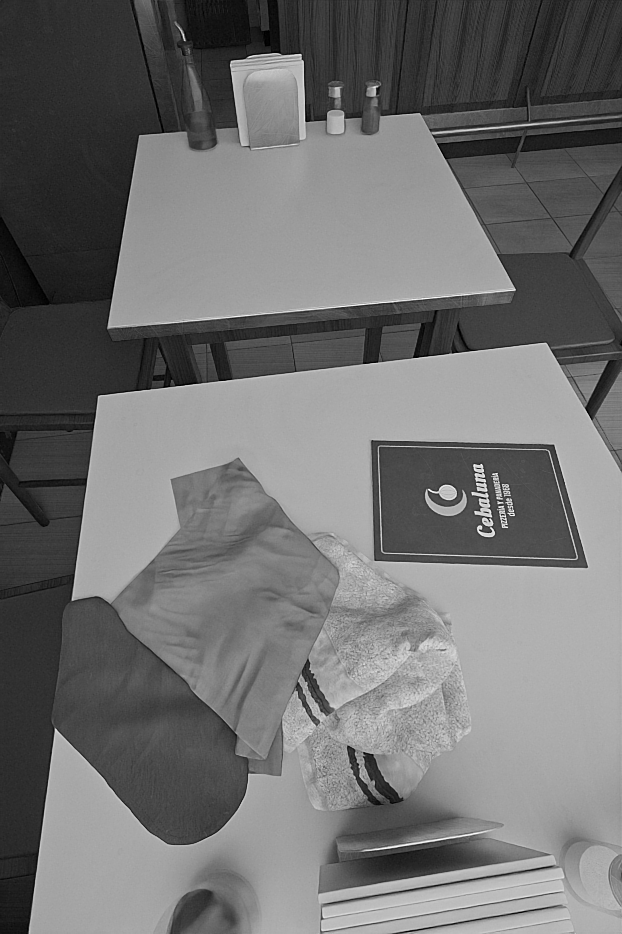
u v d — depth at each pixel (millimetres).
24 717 688
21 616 766
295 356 1721
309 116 2186
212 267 779
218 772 401
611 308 1142
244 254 796
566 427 590
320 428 598
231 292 744
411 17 1940
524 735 414
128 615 472
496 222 2141
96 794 398
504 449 570
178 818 385
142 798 394
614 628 460
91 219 1569
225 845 378
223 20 3257
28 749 666
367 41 1988
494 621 466
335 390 631
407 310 743
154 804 392
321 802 383
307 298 732
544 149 2476
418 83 2136
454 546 506
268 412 614
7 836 614
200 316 716
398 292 735
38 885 368
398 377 641
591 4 1982
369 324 832
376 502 536
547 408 606
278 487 553
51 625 757
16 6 1148
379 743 377
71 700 435
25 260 1761
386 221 838
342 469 564
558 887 262
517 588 483
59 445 1532
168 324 715
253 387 637
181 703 430
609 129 2436
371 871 306
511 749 409
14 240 1699
